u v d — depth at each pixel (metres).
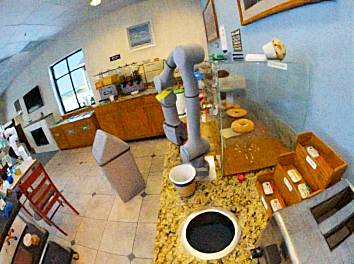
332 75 0.298
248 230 0.365
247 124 0.568
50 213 1.348
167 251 0.346
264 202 0.419
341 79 0.262
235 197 0.488
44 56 2.250
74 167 2.355
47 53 2.234
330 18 0.202
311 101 0.443
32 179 0.849
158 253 0.341
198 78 1.463
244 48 0.983
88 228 1.238
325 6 0.192
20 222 1.022
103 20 2.132
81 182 1.962
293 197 0.346
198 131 0.532
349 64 0.210
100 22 2.144
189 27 2.360
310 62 0.389
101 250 1.015
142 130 2.691
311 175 0.342
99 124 2.621
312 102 0.438
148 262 0.946
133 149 2.651
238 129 0.557
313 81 0.404
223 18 1.221
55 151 3.127
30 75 2.397
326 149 0.329
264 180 0.491
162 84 0.566
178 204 0.502
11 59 1.246
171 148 0.831
